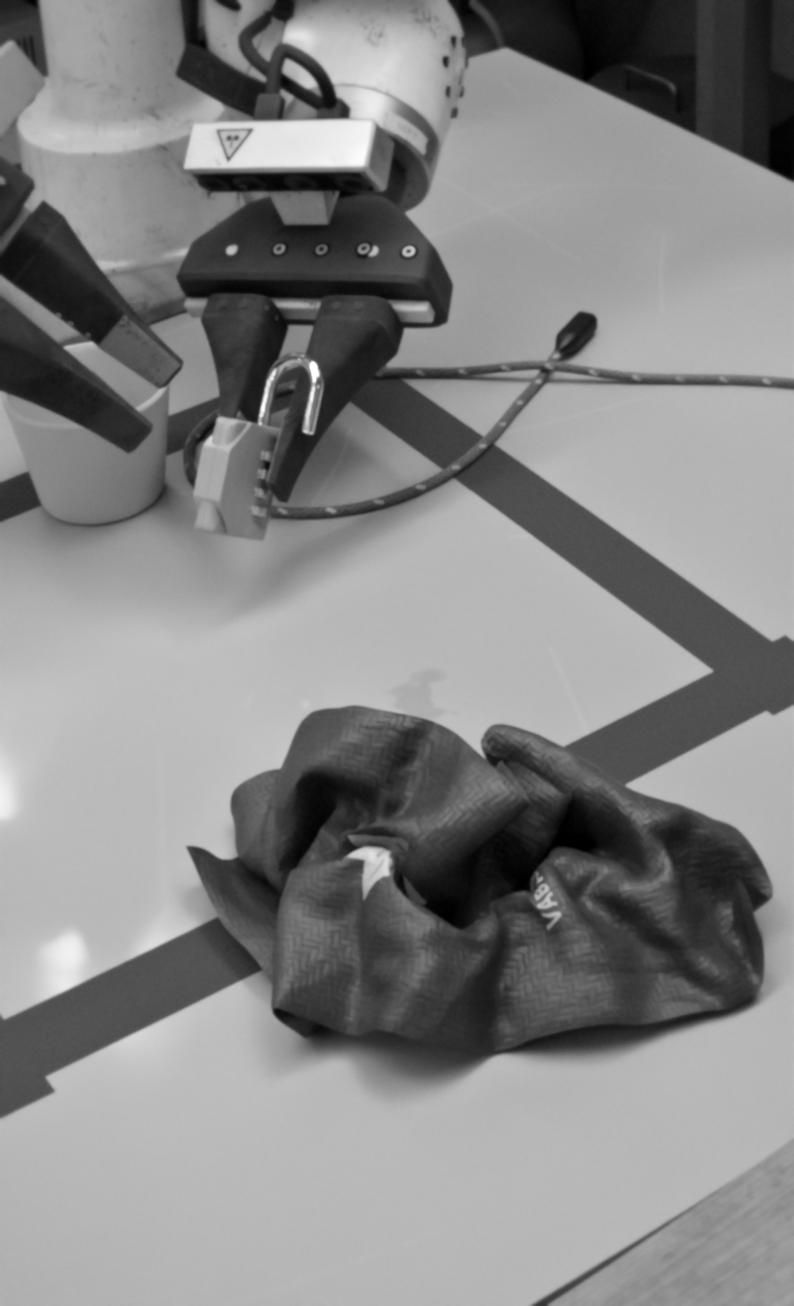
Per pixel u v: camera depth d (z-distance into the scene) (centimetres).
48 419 98.5
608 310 110.2
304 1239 63.4
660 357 105.8
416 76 93.4
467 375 104.9
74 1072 69.5
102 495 94.9
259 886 76.0
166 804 80.4
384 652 87.3
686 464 97.6
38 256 86.8
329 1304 61.3
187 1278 62.3
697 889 72.4
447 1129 66.6
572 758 73.6
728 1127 65.8
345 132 86.6
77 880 77.2
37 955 74.1
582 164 125.7
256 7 93.4
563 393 103.4
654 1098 67.1
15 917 75.8
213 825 79.3
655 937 70.3
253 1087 68.6
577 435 100.2
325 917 70.3
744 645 86.1
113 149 110.7
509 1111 67.1
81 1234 63.9
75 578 93.0
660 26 296.8
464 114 133.2
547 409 102.3
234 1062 69.5
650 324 108.7
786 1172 48.1
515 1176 64.9
